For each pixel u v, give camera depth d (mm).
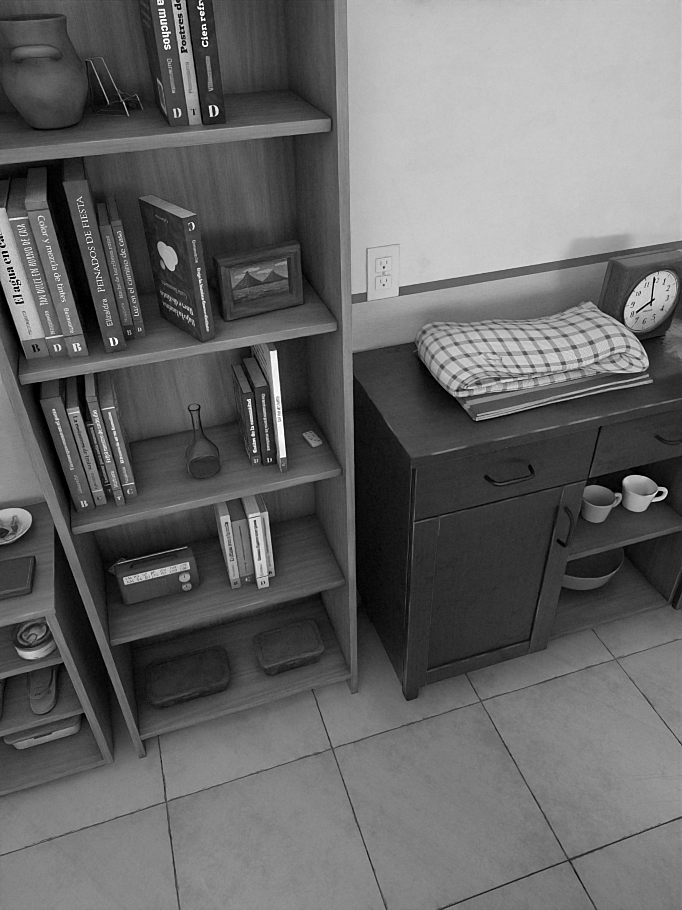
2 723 1523
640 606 1871
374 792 1631
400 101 1289
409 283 1510
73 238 1238
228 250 1335
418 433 1301
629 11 1327
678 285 1499
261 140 1242
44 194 1020
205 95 984
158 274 1186
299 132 1021
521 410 1344
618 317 1487
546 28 1297
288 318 1232
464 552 1479
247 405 1338
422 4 1210
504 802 1606
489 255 1532
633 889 1459
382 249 1439
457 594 1554
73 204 1005
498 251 1534
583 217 1552
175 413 1501
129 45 1103
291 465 1424
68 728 1666
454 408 1365
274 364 1257
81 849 1549
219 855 1530
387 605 1684
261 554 1532
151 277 1319
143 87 1141
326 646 1853
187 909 1450
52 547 1415
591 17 1311
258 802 1619
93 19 1071
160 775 1677
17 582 1318
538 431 1301
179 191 1248
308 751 1715
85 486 1297
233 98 1154
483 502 1397
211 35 946
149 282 1323
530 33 1293
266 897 1463
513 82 1334
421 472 1297
